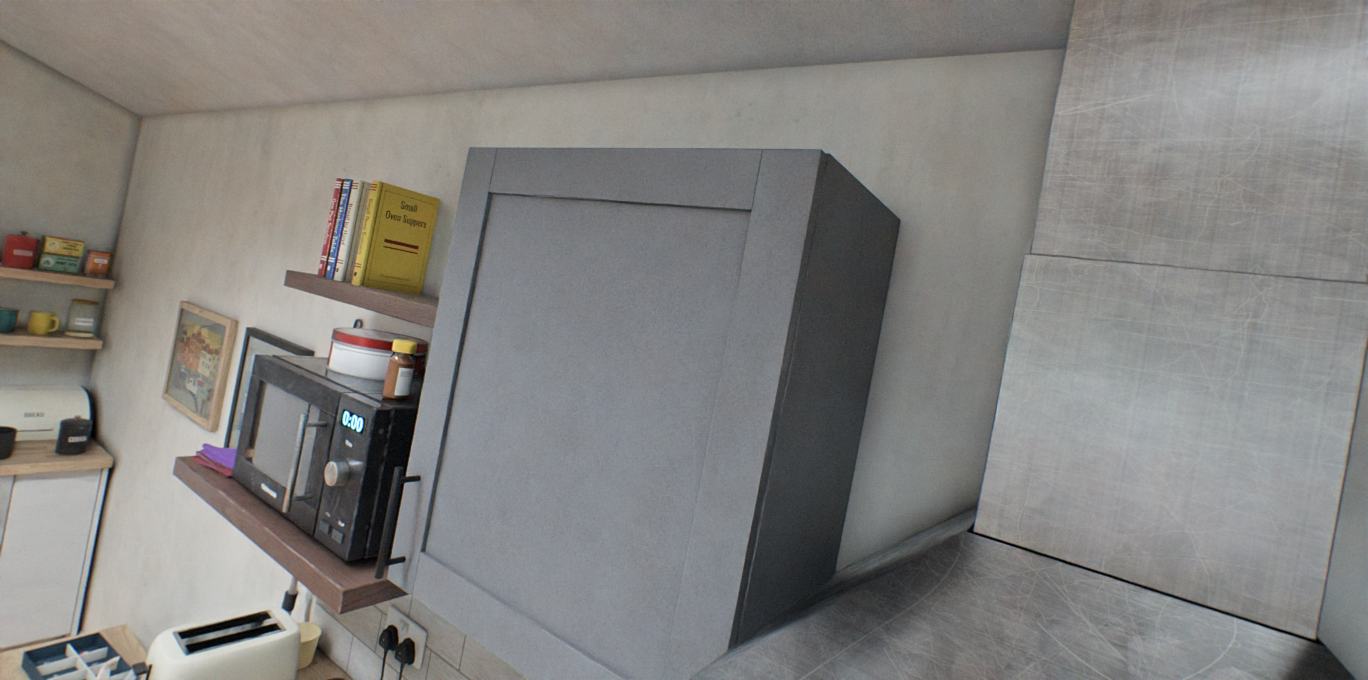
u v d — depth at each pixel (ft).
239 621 4.506
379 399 3.486
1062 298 1.956
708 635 2.179
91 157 9.366
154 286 8.593
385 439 3.367
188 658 3.984
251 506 3.834
